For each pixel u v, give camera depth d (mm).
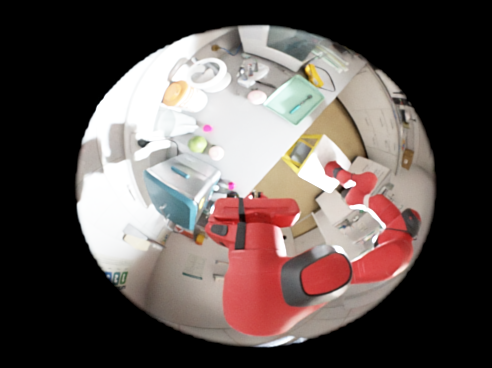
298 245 2740
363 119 424
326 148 465
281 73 130
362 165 875
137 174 168
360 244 577
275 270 61
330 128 889
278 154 396
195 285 421
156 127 171
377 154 623
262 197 239
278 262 71
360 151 996
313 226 2704
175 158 285
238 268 65
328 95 165
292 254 1603
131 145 87
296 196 1743
